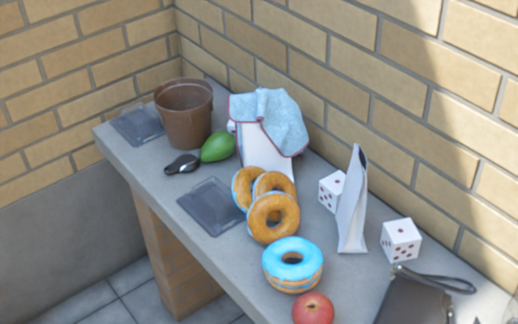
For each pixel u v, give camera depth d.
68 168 1.508
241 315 1.691
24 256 1.564
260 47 1.196
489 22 0.713
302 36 1.058
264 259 0.903
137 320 1.691
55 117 1.406
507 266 0.878
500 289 0.907
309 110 1.150
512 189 0.804
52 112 1.389
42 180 1.475
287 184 1.046
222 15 1.270
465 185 0.881
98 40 1.367
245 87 1.327
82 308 1.732
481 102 0.784
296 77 1.134
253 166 1.059
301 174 1.147
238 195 1.021
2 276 1.549
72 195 1.563
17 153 1.386
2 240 1.488
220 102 1.356
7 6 1.183
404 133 0.946
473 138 0.823
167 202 1.104
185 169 1.156
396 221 0.967
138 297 1.756
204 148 1.165
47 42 1.286
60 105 1.398
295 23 1.058
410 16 0.820
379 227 1.027
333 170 1.151
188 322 1.679
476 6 0.722
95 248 1.724
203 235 1.033
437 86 0.842
